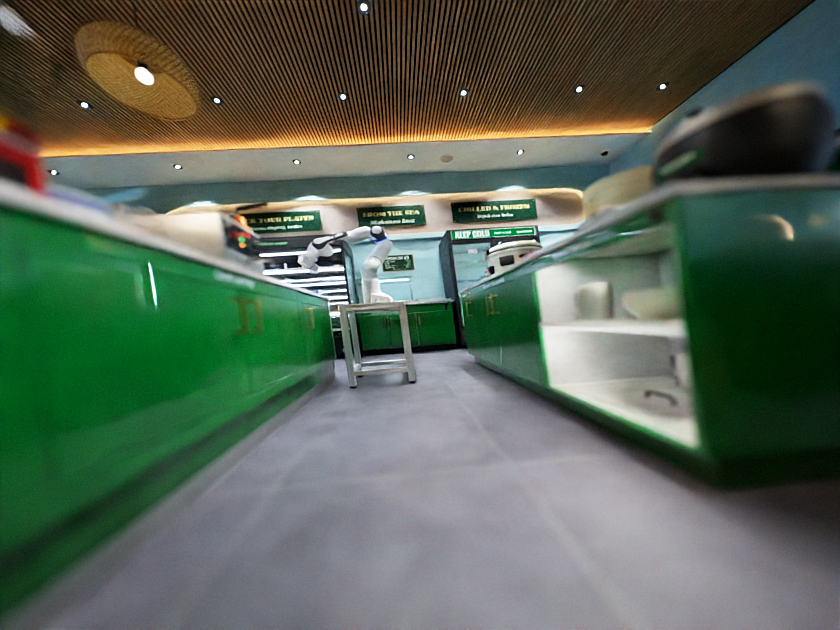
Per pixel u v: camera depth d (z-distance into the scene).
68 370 0.417
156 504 0.549
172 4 1.824
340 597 0.390
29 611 0.358
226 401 0.767
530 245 1.649
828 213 0.535
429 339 3.394
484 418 1.033
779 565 0.390
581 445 0.774
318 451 0.859
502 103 2.894
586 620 0.339
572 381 1.120
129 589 0.427
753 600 0.347
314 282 3.447
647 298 0.679
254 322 0.971
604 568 0.404
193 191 3.884
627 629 0.326
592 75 2.623
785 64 2.300
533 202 4.108
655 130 3.433
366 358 3.148
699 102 2.936
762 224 0.528
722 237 0.524
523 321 1.230
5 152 0.396
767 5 2.106
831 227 0.536
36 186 0.426
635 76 2.682
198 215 0.922
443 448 0.817
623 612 0.345
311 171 3.785
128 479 0.482
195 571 0.451
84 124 2.775
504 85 2.663
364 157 3.557
